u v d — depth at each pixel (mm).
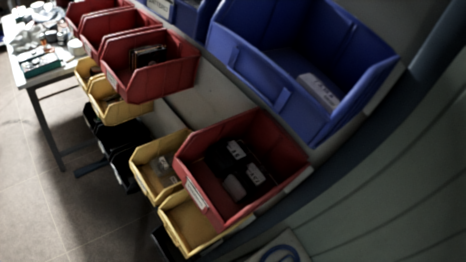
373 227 329
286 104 167
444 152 151
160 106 788
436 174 173
